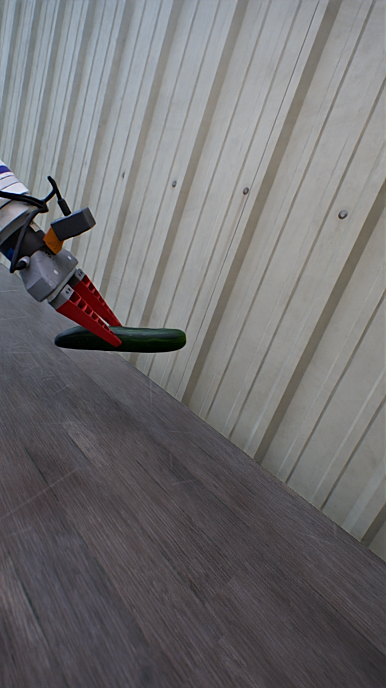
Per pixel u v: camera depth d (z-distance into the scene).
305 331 0.610
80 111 1.128
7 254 0.381
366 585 0.377
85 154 1.116
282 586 0.339
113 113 1.014
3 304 0.862
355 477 0.574
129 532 0.339
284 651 0.279
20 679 0.210
